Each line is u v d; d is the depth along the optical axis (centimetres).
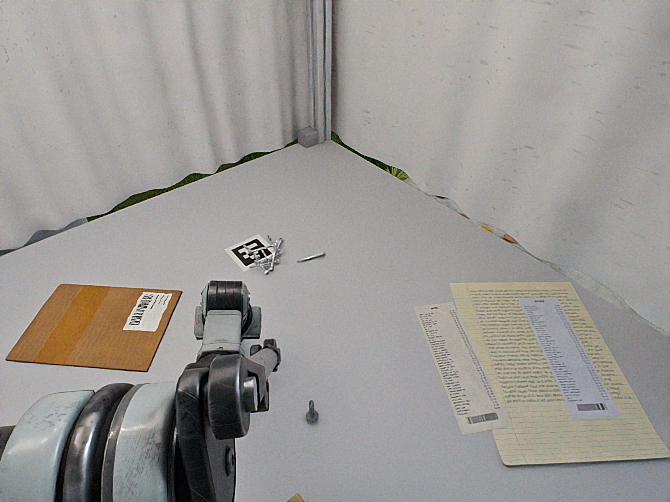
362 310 64.8
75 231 78.3
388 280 69.7
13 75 62.4
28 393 53.3
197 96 82.3
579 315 64.4
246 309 41.0
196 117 84.9
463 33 67.2
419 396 54.1
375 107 91.6
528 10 58.0
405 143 91.3
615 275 66.9
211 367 12.6
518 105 65.5
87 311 63.2
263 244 76.1
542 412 52.4
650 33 48.5
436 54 73.9
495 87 67.5
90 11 65.4
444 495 45.2
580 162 61.5
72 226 93.5
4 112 63.5
